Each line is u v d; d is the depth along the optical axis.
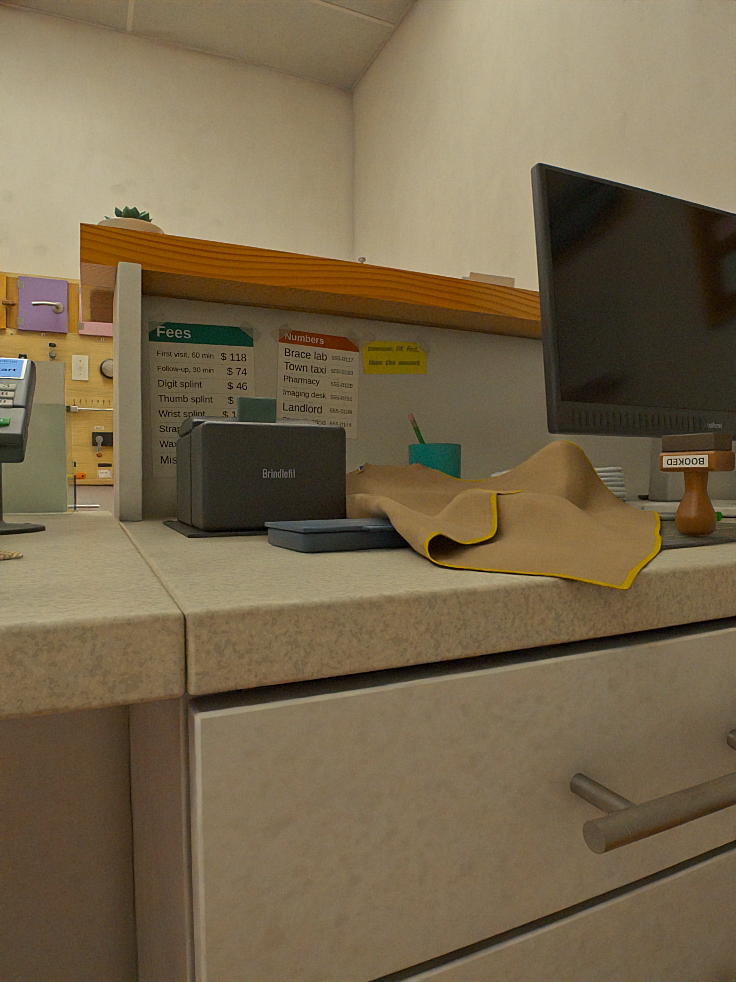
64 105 2.853
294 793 0.219
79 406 2.784
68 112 2.861
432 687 0.243
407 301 0.846
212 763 0.207
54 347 2.738
